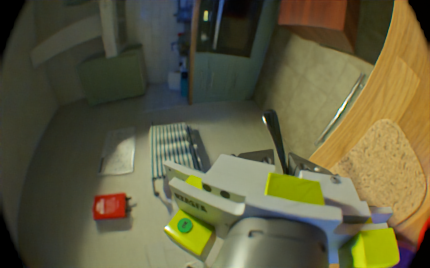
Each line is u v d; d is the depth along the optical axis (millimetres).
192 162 769
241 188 63
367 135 79
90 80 836
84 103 1038
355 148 96
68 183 477
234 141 1069
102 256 326
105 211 469
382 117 59
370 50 293
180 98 1344
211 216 62
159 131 891
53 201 331
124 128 924
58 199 366
